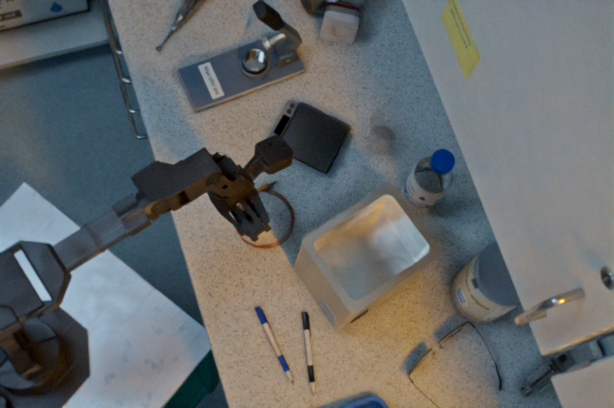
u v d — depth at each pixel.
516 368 1.560
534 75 0.876
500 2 0.903
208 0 1.711
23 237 1.690
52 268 1.233
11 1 2.361
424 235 1.410
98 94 2.596
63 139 2.546
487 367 1.556
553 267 0.956
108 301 1.670
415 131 1.673
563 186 0.882
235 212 1.364
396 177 1.643
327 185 1.625
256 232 1.346
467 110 1.064
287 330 1.541
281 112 1.650
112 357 1.641
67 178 2.513
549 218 0.932
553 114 0.861
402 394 1.528
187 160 1.276
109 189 2.516
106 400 1.618
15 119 2.549
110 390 1.624
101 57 2.630
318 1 1.666
